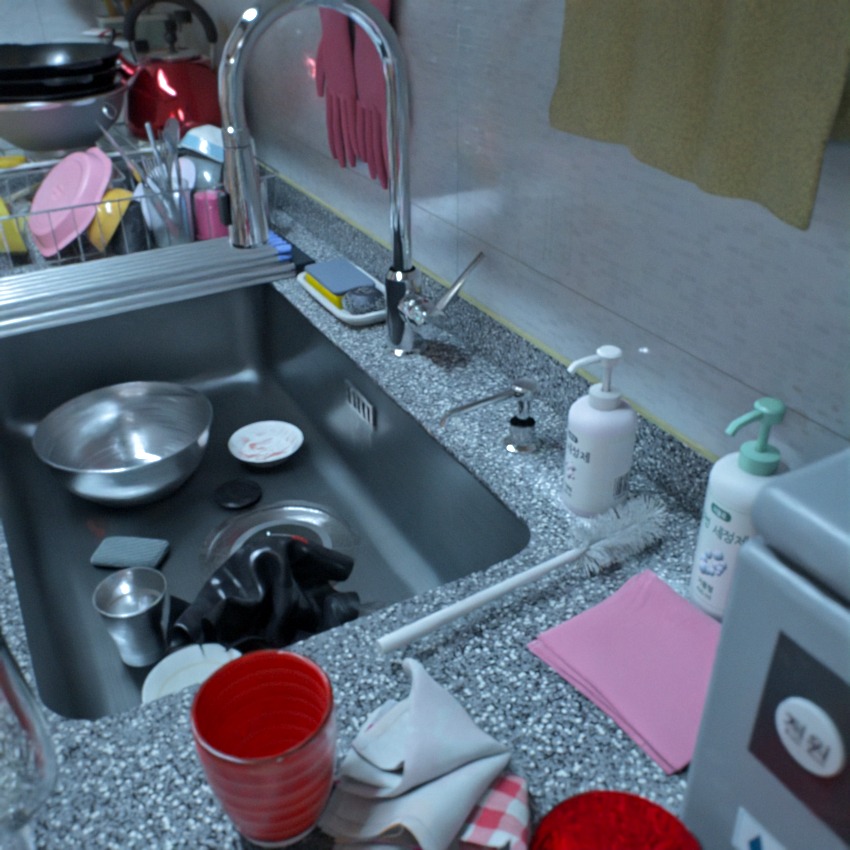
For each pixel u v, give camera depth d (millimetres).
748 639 350
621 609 700
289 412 1383
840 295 622
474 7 924
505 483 866
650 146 663
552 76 841
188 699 637
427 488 1012
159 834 545
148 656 931
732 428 608
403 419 1028
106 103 1459
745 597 345
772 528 322
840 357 636
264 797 489
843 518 305
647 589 711
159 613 913
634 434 780
